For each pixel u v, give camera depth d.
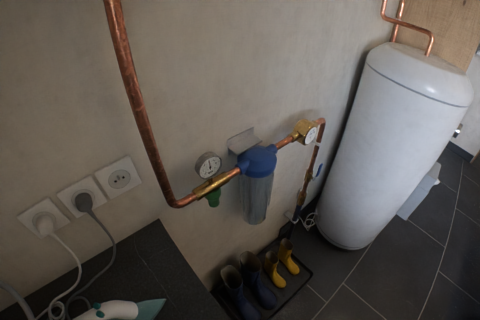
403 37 1.010
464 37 0.740
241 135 0.635
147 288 0.437
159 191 0.535
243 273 1.115
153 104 0.402
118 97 0.345
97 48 0.276
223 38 0.423
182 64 0.397
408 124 0.706
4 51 0.179
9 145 0.239
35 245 0.341
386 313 1.067
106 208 0.443
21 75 0.212
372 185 0.958
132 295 0.420
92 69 0.288
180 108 0.451
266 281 1.281
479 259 1.215
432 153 0.743
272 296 1.166
